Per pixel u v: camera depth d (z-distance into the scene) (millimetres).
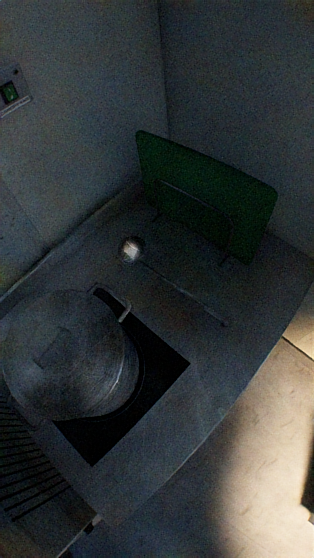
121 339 419
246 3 355
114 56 514
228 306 641
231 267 696
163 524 981
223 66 526
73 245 770
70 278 739
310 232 721
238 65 497
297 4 295
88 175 714
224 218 611
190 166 562
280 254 697
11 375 400
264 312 619
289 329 1203
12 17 300
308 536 811
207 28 462
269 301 632
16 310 705
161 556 879
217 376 558
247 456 1120
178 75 639
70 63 453
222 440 1186
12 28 316
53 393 375
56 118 524
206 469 1117
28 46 363
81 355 401
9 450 459
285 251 700
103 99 583
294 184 649
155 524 984
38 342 418
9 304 688
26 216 627
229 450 1153
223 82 565
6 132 455
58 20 362
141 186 854
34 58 390
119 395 454
